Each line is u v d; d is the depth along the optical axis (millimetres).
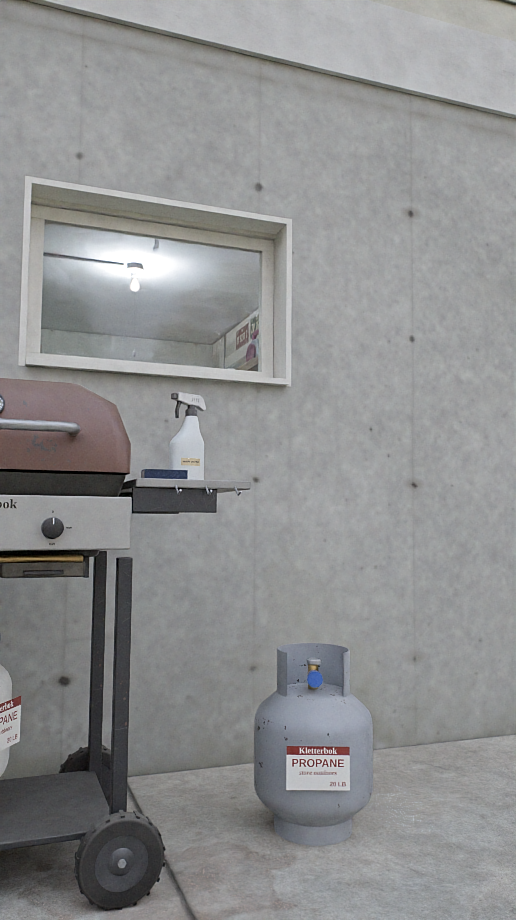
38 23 2317
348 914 1460
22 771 2122
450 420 2726
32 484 1523
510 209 2904
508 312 2859
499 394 2813
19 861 1674
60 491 1545
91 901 1453
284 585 2446
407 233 2729
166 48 2459
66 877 1601
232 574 2387
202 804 2014
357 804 1761
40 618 2172
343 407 2577
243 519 2416
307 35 2625
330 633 2489
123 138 2382
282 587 2443
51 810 1625
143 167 2397
